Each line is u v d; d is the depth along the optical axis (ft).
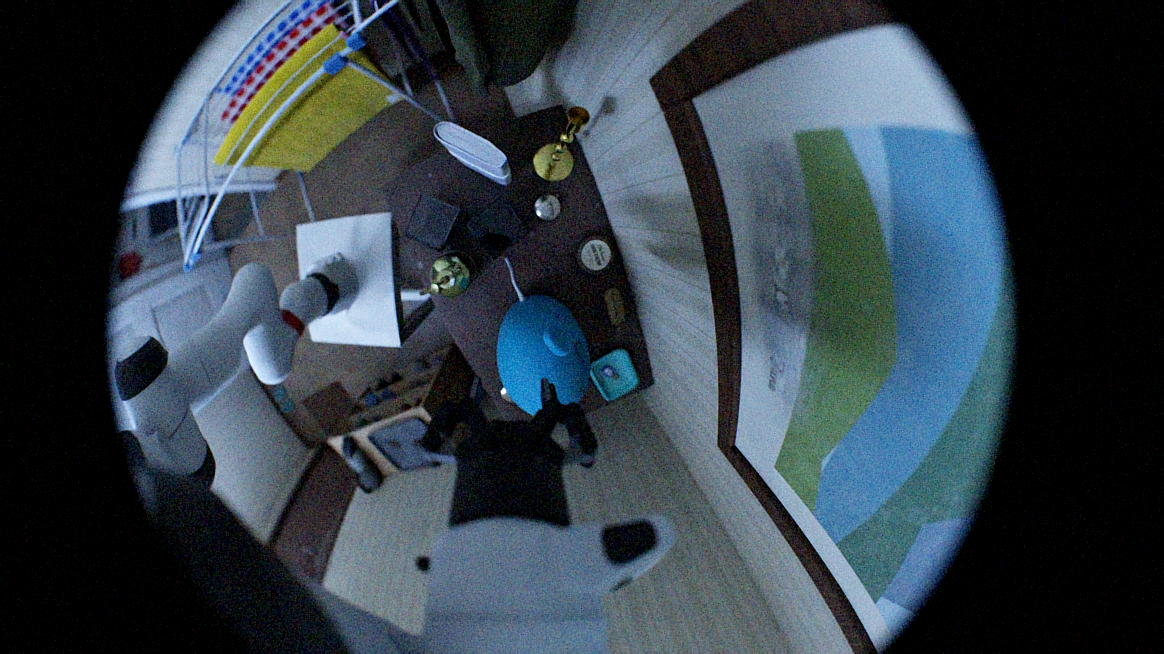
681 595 1.059
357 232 1.838
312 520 2.502
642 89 0.615
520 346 1.246
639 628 0.932
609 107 0.872
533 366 1.207
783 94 0.218
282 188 2.726
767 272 0.497
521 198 1.512
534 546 0.282
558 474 0.493
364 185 3.241
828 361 0.370
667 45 0.391
